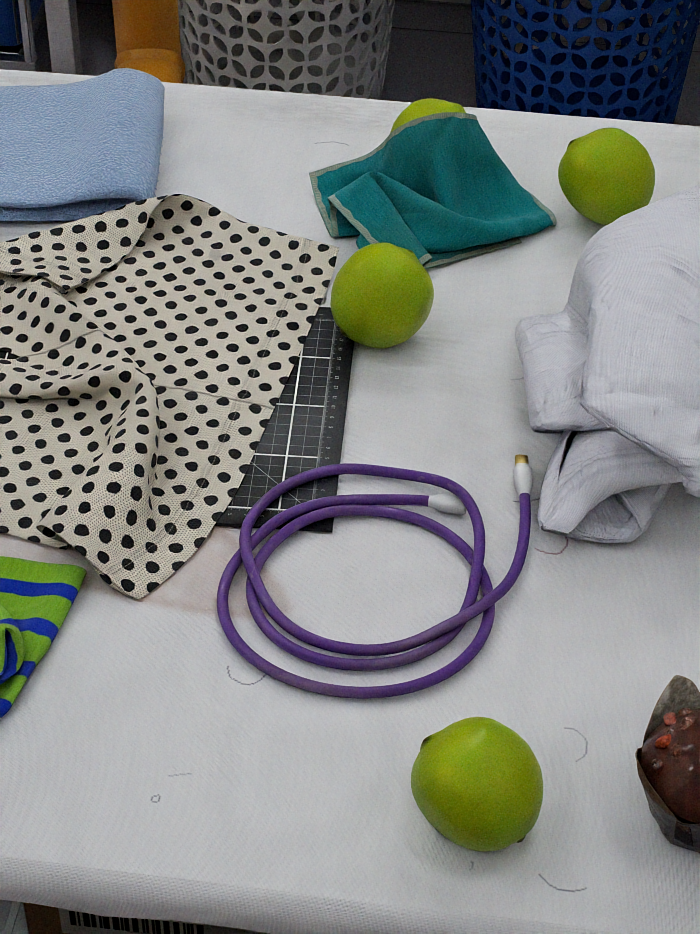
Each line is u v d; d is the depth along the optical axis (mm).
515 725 1177
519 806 1076
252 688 1196
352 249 1503
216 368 1395
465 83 3215
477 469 1333
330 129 1616
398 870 1104
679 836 1093
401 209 1501
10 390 1362
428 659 1214
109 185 1502
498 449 1347
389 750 1163
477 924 1081
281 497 1307
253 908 1094
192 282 1467
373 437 1355
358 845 1116
